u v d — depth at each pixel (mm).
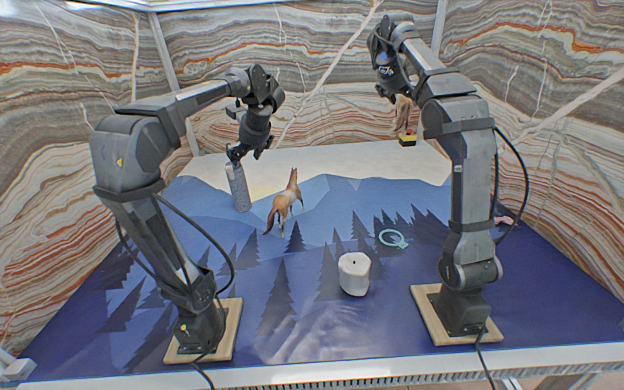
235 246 754
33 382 478
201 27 1099
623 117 503
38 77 600
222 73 1197
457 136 399
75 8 715
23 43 573
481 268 436
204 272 475
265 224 835
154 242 362
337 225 805
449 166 1090
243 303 588
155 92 1072
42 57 613
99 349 520
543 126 674
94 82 761
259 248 740
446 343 477
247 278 649
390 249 701
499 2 789
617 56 506
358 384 470
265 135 610
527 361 452
